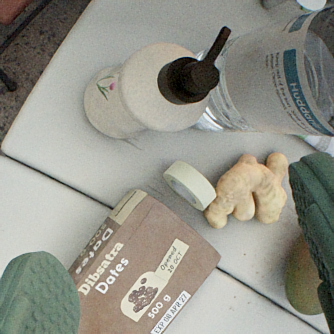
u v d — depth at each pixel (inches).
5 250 14.25
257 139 15.18
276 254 18.05
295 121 7.99
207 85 7.14
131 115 9.12
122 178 14.38
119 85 8.68
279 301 19.48
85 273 13.61
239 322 19.14
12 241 14.19
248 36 8.16
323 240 2.21
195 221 16.04
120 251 13.63
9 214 13.73
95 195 14.45
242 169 14.33
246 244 17.28
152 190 14.92
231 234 16.82
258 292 19.18
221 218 15.34
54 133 12.92
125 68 8.36
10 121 37.09
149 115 8.91
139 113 8.91
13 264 4.01
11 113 36.73
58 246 14.81
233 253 17.27
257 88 8.14
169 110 8.73
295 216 17.45
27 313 3.52
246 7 12.33
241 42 8.35
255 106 8.77
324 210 2.34
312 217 2.39
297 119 7.82
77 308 4.65
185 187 13.34
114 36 11.84
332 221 2.23
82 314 14.24
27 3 18.41
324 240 2.20
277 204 15.31
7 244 14.18
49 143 13.03
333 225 2.20
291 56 6.53
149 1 11.46
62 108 12.60
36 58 34.76
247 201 14.83
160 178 14.80
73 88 12.37
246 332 19.59
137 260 13.97
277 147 15.60
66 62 11.86
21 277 3.77
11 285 3.74
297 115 7.65
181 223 13.87
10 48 33.46
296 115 7.68
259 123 9.48
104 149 13.69
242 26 12.71
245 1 12.19
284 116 8.13
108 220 14.49
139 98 8.60
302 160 2.93
